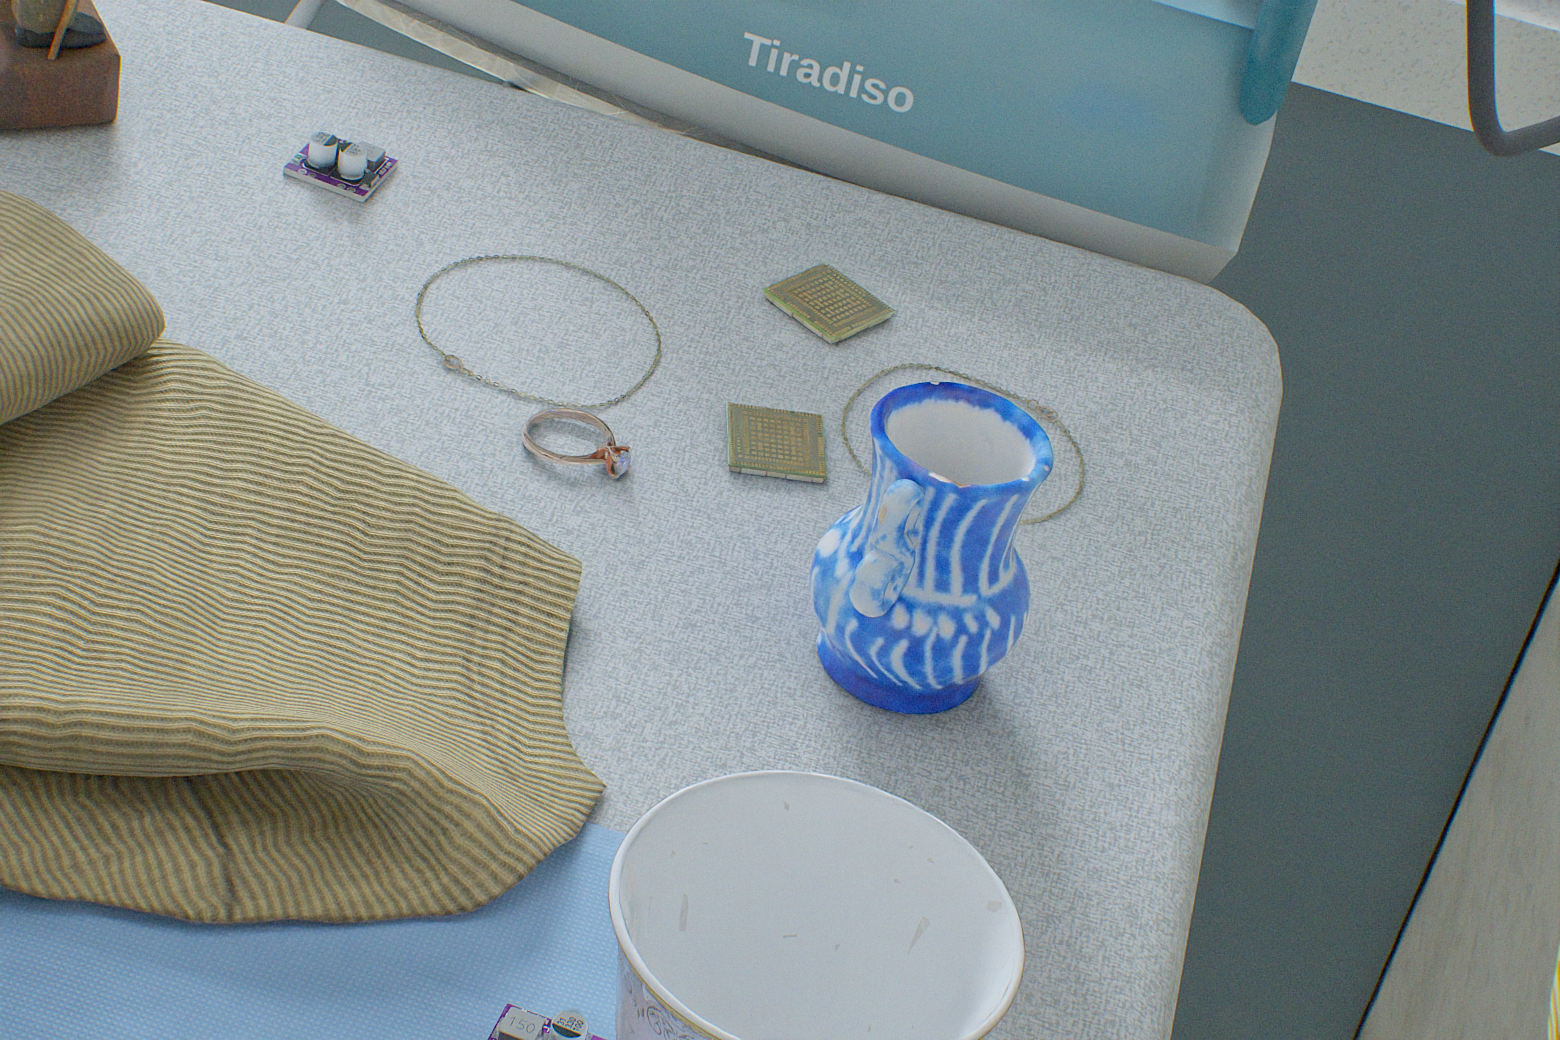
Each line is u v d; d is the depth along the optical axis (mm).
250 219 800
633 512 741
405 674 678
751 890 608
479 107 858
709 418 773
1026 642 732
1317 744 1157
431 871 634
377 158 822
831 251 837
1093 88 854
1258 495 799
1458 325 1054
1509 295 1044
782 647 715
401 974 621
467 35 907
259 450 712
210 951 616
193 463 706
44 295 705
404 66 866
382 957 623
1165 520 776
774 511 751
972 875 592
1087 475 784
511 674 688
